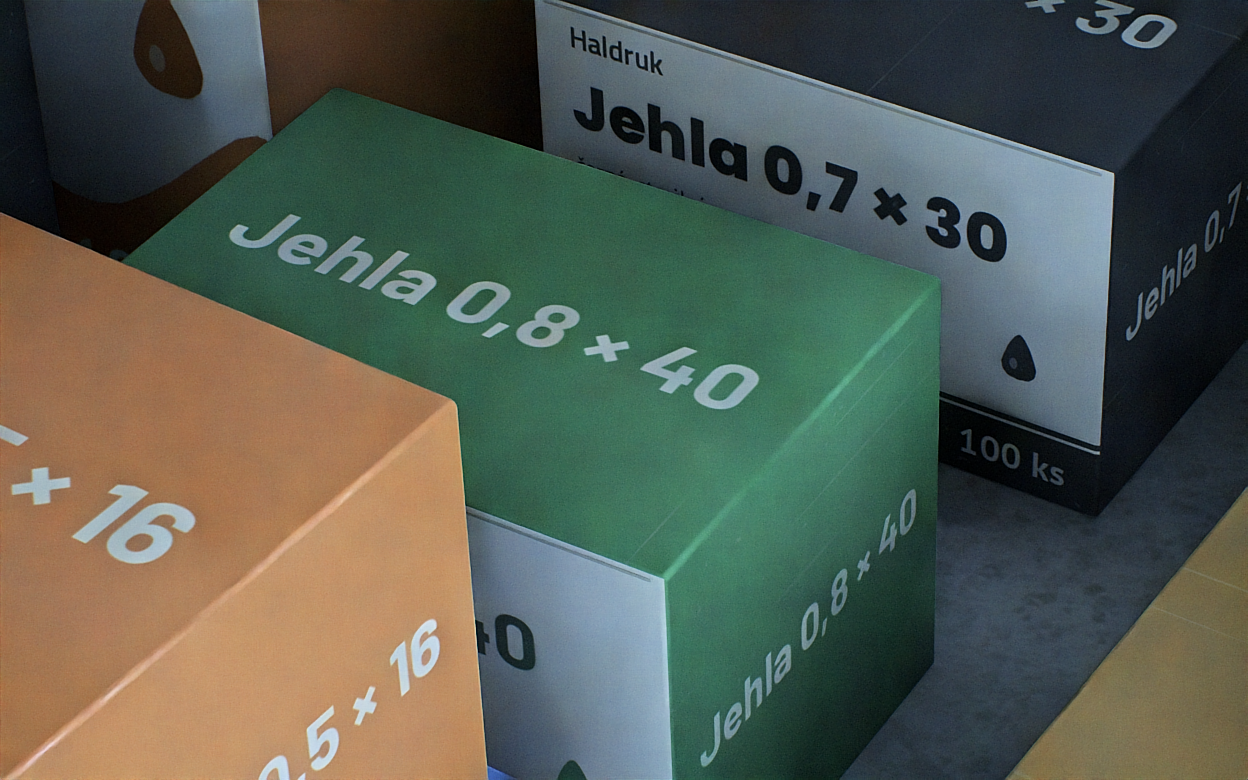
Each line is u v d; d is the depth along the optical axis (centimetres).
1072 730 41.7
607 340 44.7
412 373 44.3
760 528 42.9
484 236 46.6
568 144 53.7
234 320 37.6
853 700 47.2
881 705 48.1
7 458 35.9
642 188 47.3
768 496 42.8
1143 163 48.9
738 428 43.2
